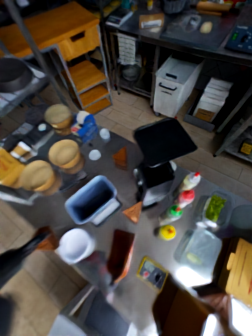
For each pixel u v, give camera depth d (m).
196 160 1.776
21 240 1.549
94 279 0.621
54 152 0.879
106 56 1.973
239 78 1.914
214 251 0.630
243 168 1.686
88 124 0.940
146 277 0.590
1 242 1.558
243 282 0.535
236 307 0.555
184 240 0.655
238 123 1.714
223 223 0.672
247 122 1.243
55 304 1.304
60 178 0.838
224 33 1.309
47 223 0.736
